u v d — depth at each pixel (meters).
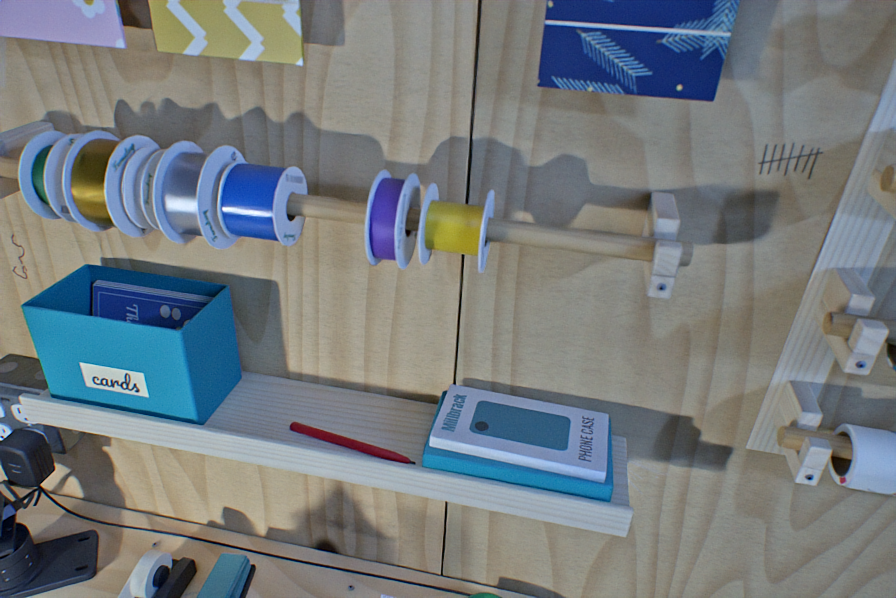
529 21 0.513
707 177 0.543
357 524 0.856
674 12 0.453
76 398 0.683
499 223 0.517
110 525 0.891
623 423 0.685
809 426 0.581
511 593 0.847
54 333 0.642
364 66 0.558
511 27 0.518
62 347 0.649
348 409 0.708
